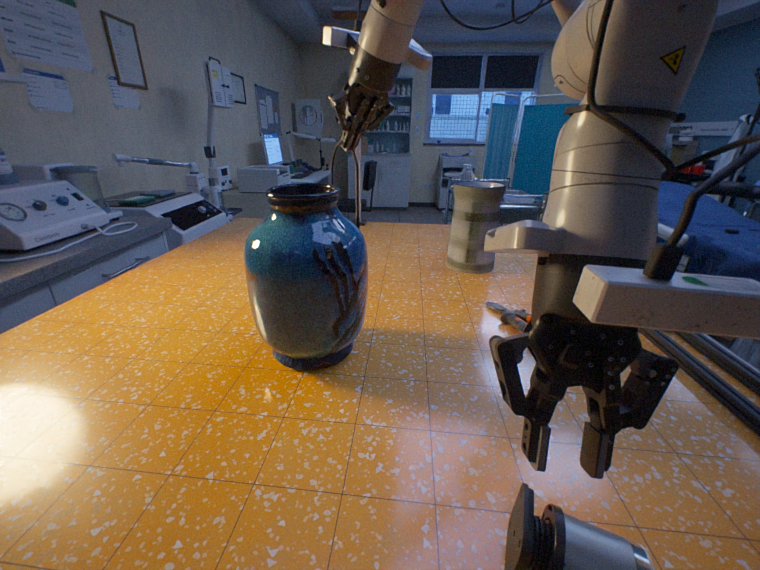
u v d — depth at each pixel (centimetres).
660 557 31.5
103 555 31.4
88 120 171.4
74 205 117.8
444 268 98.4
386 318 71.7
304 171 421.4
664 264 17.8
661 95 22.6
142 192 185.4
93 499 36.1
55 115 154.6
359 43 51.7
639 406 26.4
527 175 432.0
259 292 49.4
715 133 440.7
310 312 48.7
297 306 48.2
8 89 135.4
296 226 47.6
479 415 47.2
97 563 30.8
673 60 22.0
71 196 119.4
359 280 51.9
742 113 410.4
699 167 417.9
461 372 55.7
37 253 100.3
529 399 28.6
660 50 21.8
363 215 551.6
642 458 41.1
